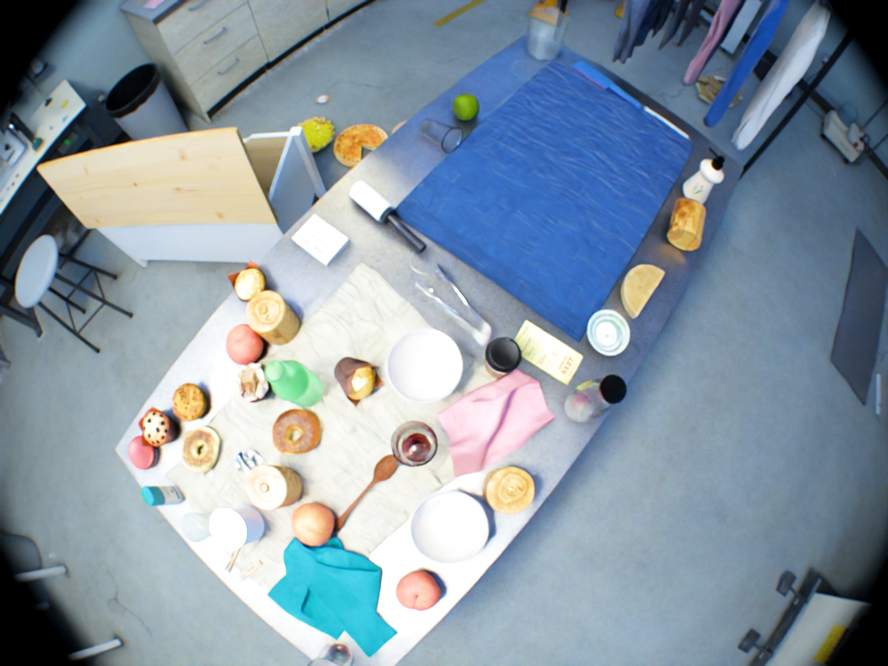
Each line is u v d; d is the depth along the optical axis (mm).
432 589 740
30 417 1669
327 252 964
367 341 932
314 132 2093
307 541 754
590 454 1732
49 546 1474
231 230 1548
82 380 1748
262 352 921
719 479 1697
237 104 2212
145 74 1711
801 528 1611
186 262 1928
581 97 1134
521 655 1492
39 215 1813
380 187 1035
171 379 898
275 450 866
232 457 857
